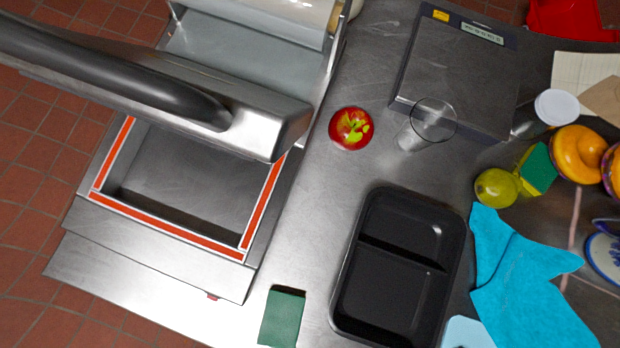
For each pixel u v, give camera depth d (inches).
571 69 24.25
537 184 20.99
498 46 21.72
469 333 19.33
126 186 19.84
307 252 20.36
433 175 21.85
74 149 57.95
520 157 22.40
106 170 18.12
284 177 18.57
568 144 20.28
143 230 17.58
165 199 19.74
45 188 56.05
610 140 22.92
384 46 24.10
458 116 20.30
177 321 19.10
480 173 22.00
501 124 20.29
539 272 19.75
